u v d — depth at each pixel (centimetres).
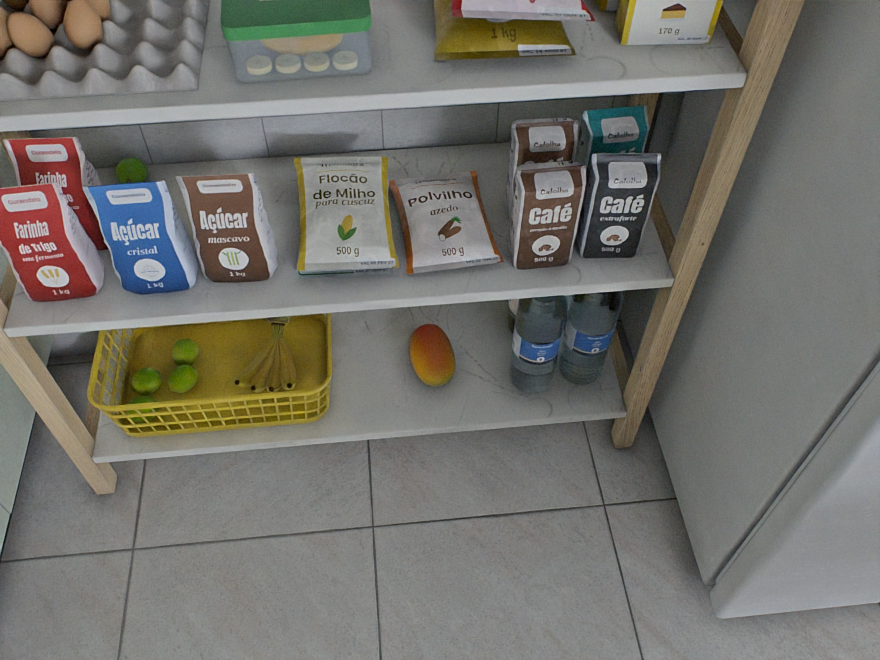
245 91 91.4
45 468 160.3
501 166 138.1
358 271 121.3
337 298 119.7
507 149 140.8
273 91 91.4
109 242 111.6
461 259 122.6
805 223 99.1
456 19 94.3
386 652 138.8
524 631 141.0
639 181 112.4
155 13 98.9
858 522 108.8
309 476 159.5
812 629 141.4
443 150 140.6
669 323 131.3
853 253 89.6
